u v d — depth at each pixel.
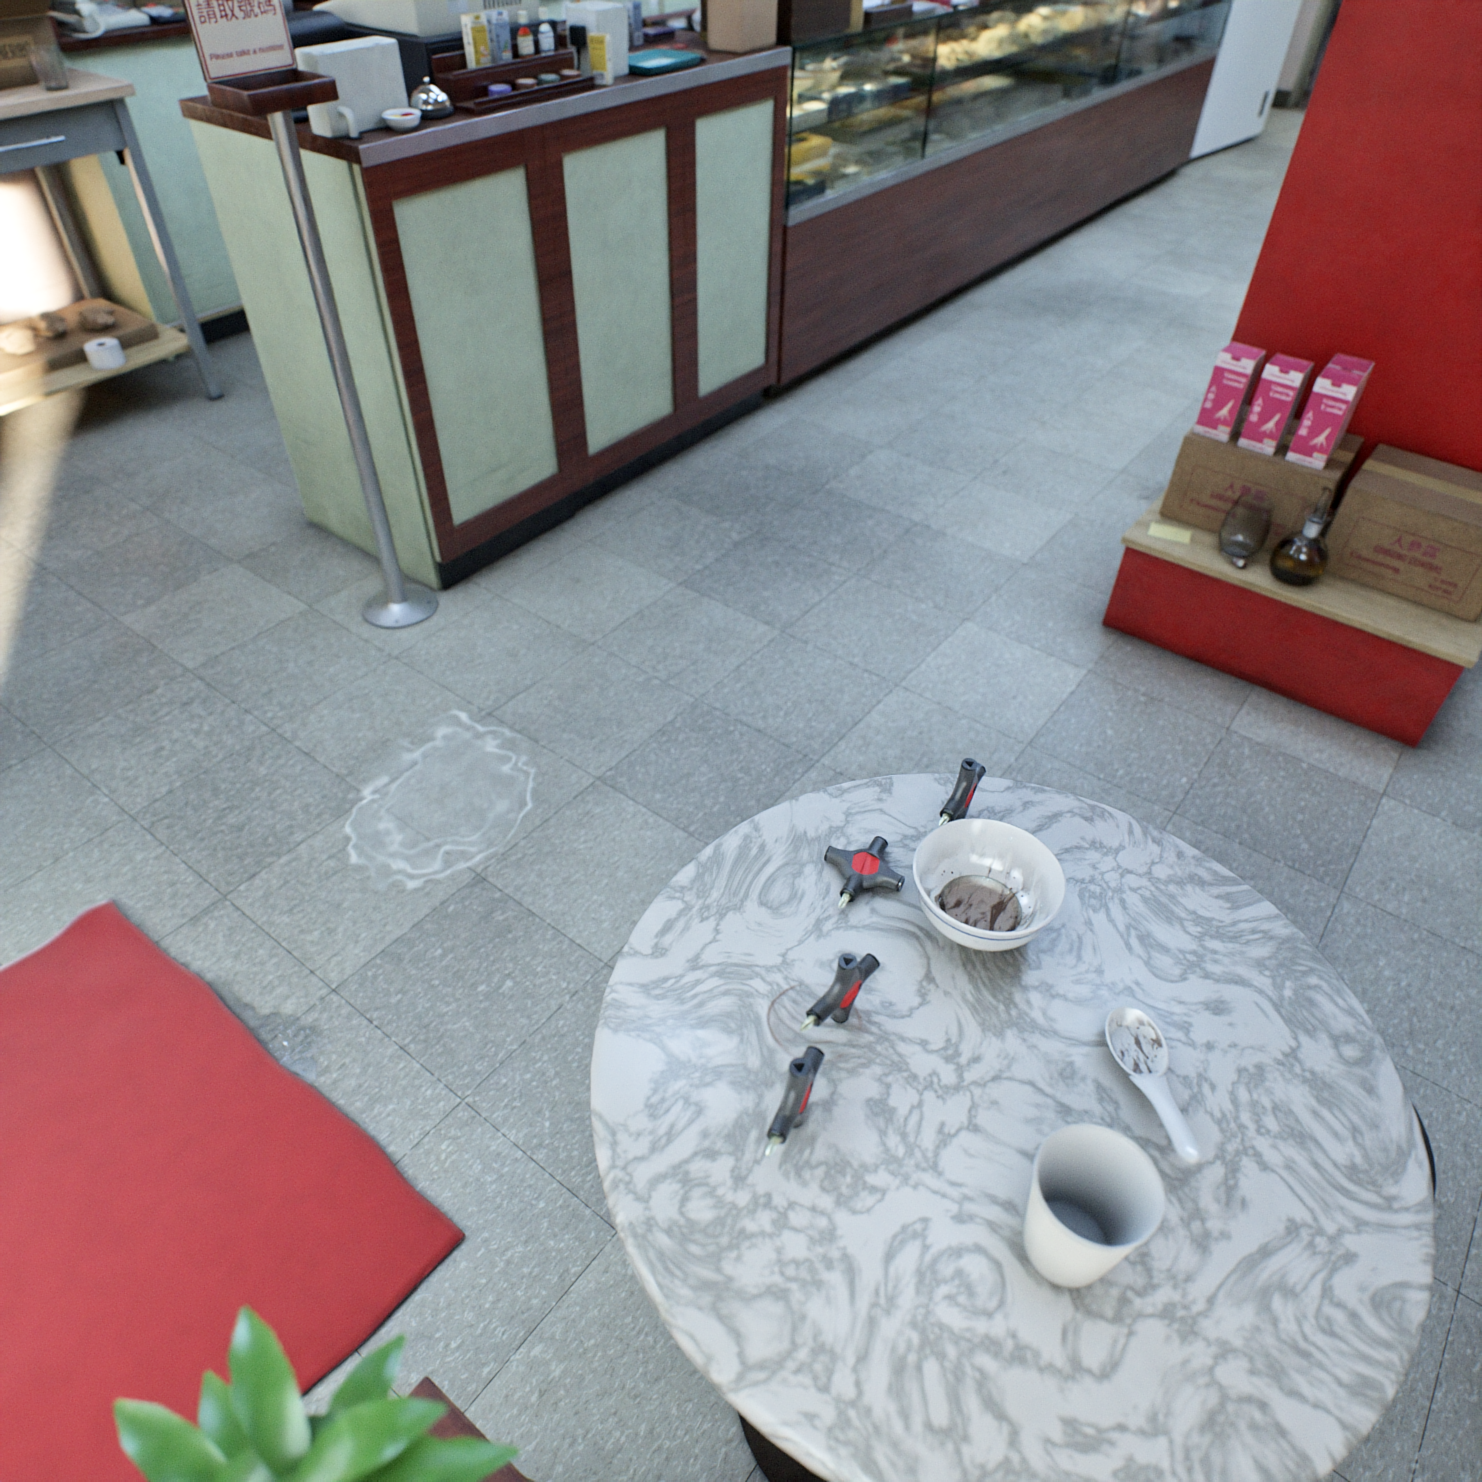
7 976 1.644
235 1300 1.302
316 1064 1.551
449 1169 1.437
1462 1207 1.416
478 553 2.500
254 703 2.154
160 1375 1.238
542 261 2.236
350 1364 1.256
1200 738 2.119
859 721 2.141
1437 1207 1.416
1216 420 2.144
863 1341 0.621
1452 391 2.071
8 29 2.520
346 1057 1.560
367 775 2.004
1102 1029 0.782
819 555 2.602
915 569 2.562
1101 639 2.362
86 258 3.346
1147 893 0.879
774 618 2.402
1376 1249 0.664
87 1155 1.436
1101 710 2.179
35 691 2.172
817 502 2.795
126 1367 1.244
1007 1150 0.711
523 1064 1.557
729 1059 0.759
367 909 1.766
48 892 1.781
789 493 2.828
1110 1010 0.794
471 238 2.081
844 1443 0.582
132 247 3.170
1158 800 1.986
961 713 2.165
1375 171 1.958
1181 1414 0.595
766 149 2.676
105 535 2.624
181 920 1.742
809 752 2.070
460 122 1.939
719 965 0.819
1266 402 2.066
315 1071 1.543
